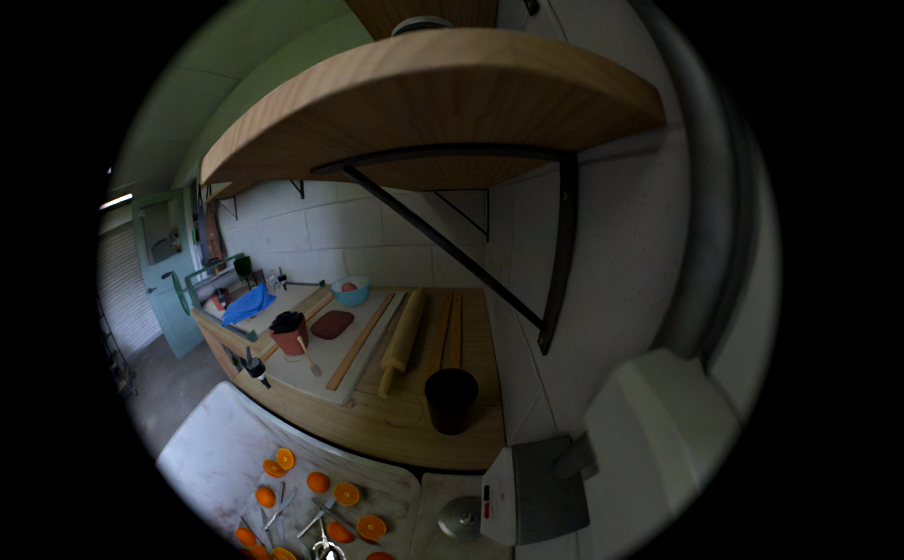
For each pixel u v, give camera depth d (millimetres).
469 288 785
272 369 327
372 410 292
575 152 94
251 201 764
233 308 524
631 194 58
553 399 127
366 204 719
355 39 415
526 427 169
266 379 283
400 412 293
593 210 93
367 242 775
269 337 456
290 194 731
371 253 790
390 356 368
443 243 138
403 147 110
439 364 402
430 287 810
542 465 68
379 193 130
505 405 281
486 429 254
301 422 235
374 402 310
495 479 79
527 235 232
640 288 57
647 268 53
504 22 117
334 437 224
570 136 71
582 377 95
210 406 158
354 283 712
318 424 241
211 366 915
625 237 67
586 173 93
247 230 836
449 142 105
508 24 111
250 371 242
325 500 201
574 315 118
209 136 581
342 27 365
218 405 182
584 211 104
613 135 52
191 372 694
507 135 87
